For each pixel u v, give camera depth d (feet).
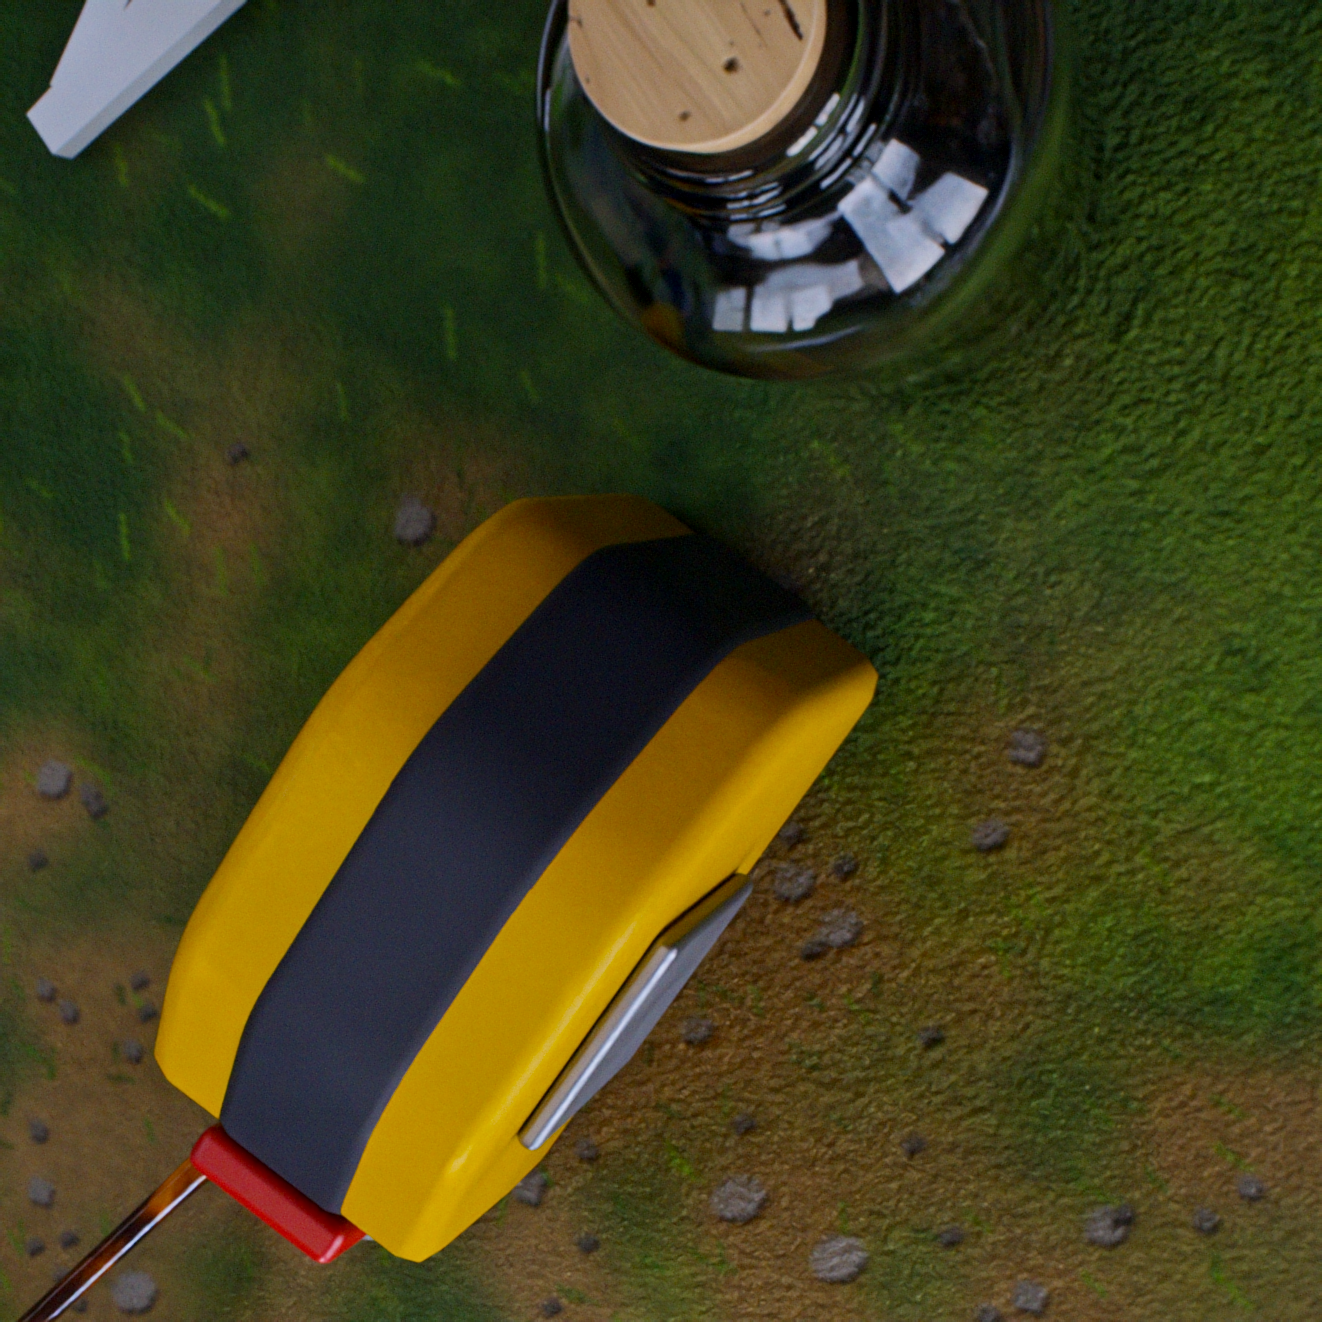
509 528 0.657
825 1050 0.844
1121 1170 0.822
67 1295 0.904
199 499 0.861
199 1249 0.951
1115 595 0.770
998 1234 0.843
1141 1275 0.831
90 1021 0.938
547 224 0.794
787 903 0.834
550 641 0.642
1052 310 0.752
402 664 0.636
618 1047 0.705
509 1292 0.912
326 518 0.848
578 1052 0.681
